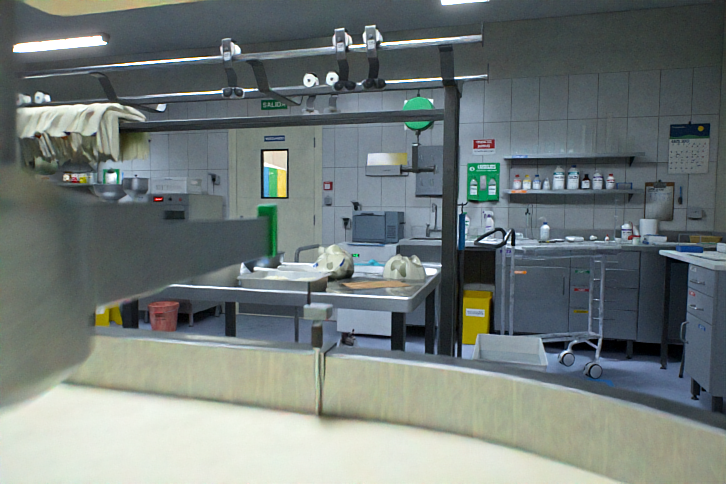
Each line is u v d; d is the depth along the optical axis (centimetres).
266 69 539.1
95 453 84.2
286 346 104.8
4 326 19.7
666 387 341.6
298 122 238.9
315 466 80.4
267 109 540.8
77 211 22.9
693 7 431.7
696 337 305.2
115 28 499.4
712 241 403.8
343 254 241.3
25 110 260.2
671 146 440.9
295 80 531.0
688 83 435.8
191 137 567.7
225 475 77.5
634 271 398.7
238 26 491.4
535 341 299.3
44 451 84.7
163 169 579.7
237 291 192.1
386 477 77.3
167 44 547.4
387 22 478.0
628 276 400.1
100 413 100.4
